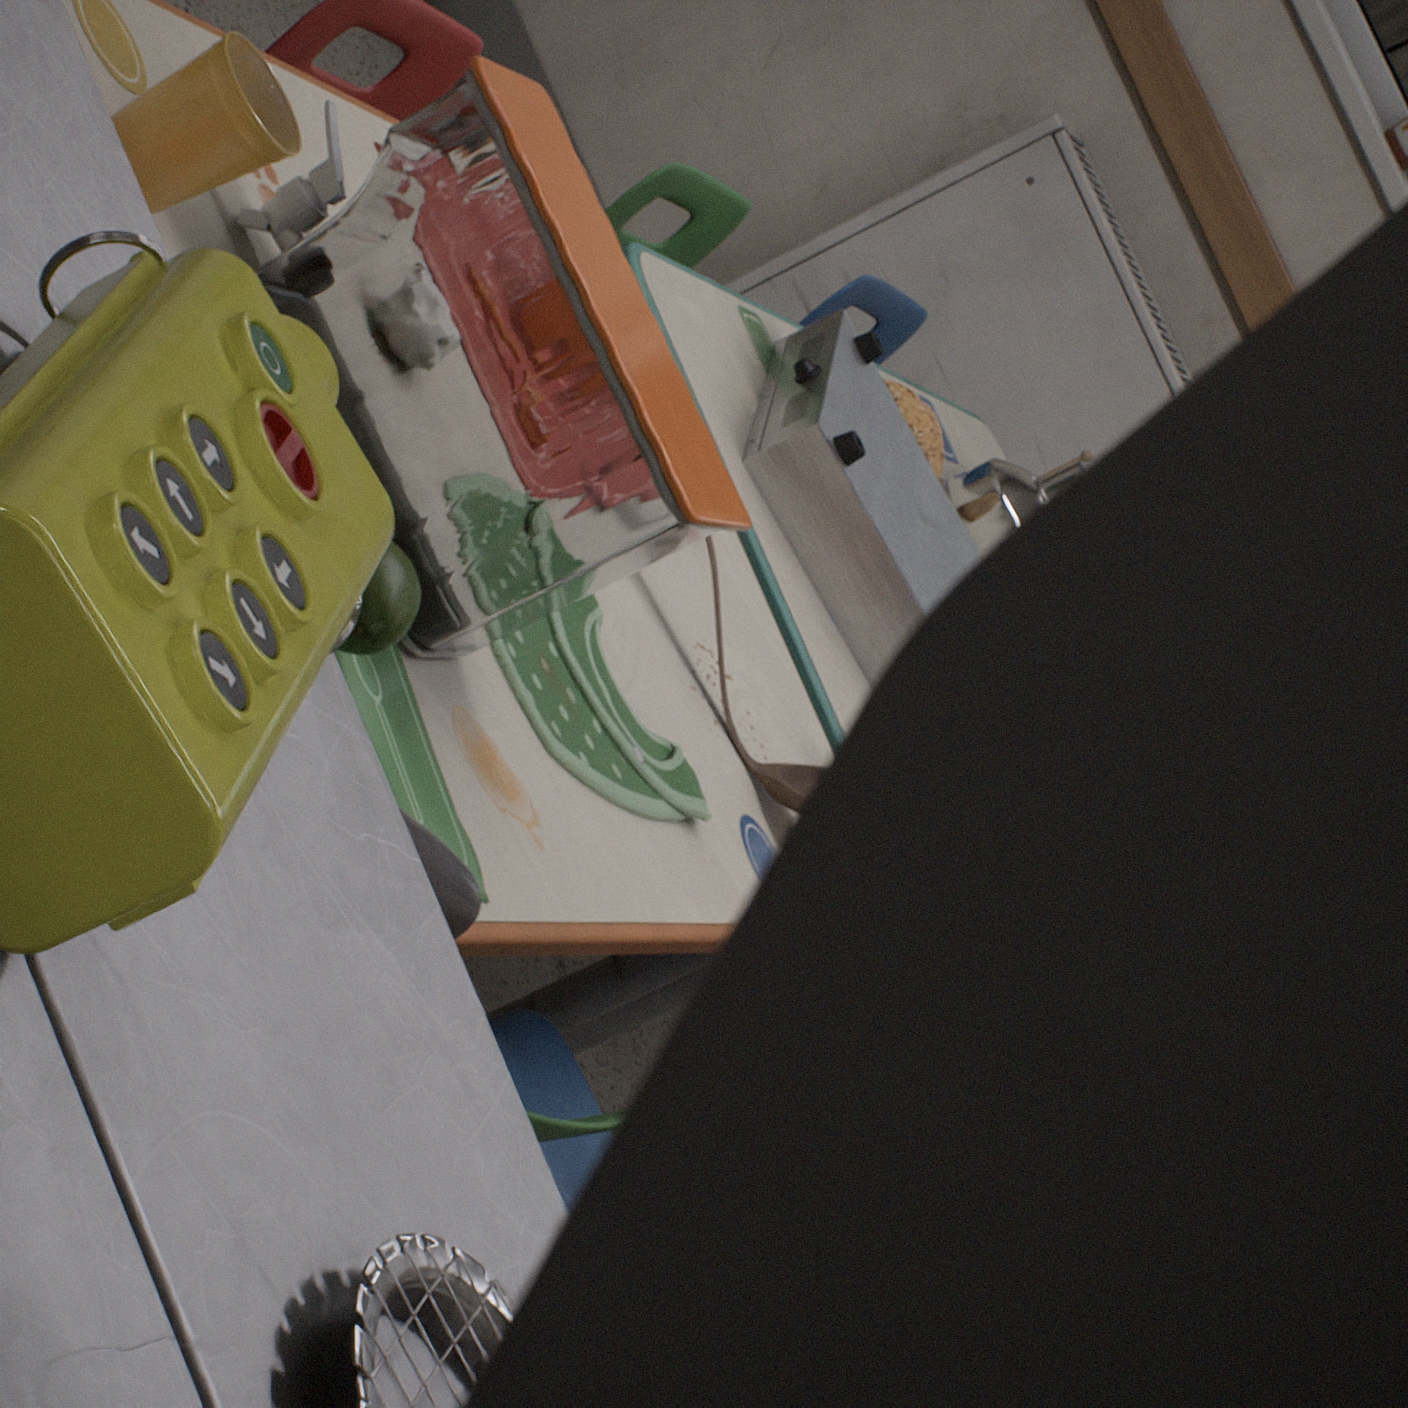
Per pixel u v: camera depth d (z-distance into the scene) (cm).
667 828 252.2
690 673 273.3
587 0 491.8
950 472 392.7
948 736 5.4
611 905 235.0
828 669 310.2
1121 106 471.5
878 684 5.6
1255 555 5.5
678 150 487.3
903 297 402.2
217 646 65.1
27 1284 60.5
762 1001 5.0
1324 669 5.2
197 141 209.8
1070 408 458.6
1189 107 467.5
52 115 83.9
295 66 274.4
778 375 334.1
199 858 63.2
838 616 318.6
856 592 317.7
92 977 67.2
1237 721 5.2
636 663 262.4
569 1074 281.6
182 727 63.1
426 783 214.7
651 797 250.3
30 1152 62.5
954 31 477.9
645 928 239.3
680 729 264.9
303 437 73.5
